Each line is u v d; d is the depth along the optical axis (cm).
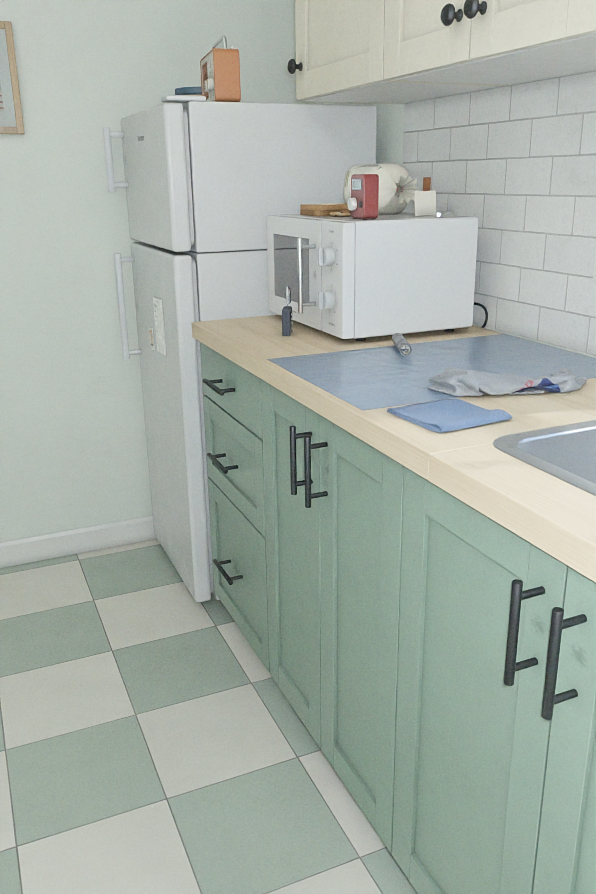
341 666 151.7
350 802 166.9
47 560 275.4
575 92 154.8
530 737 96.8
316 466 147.0
